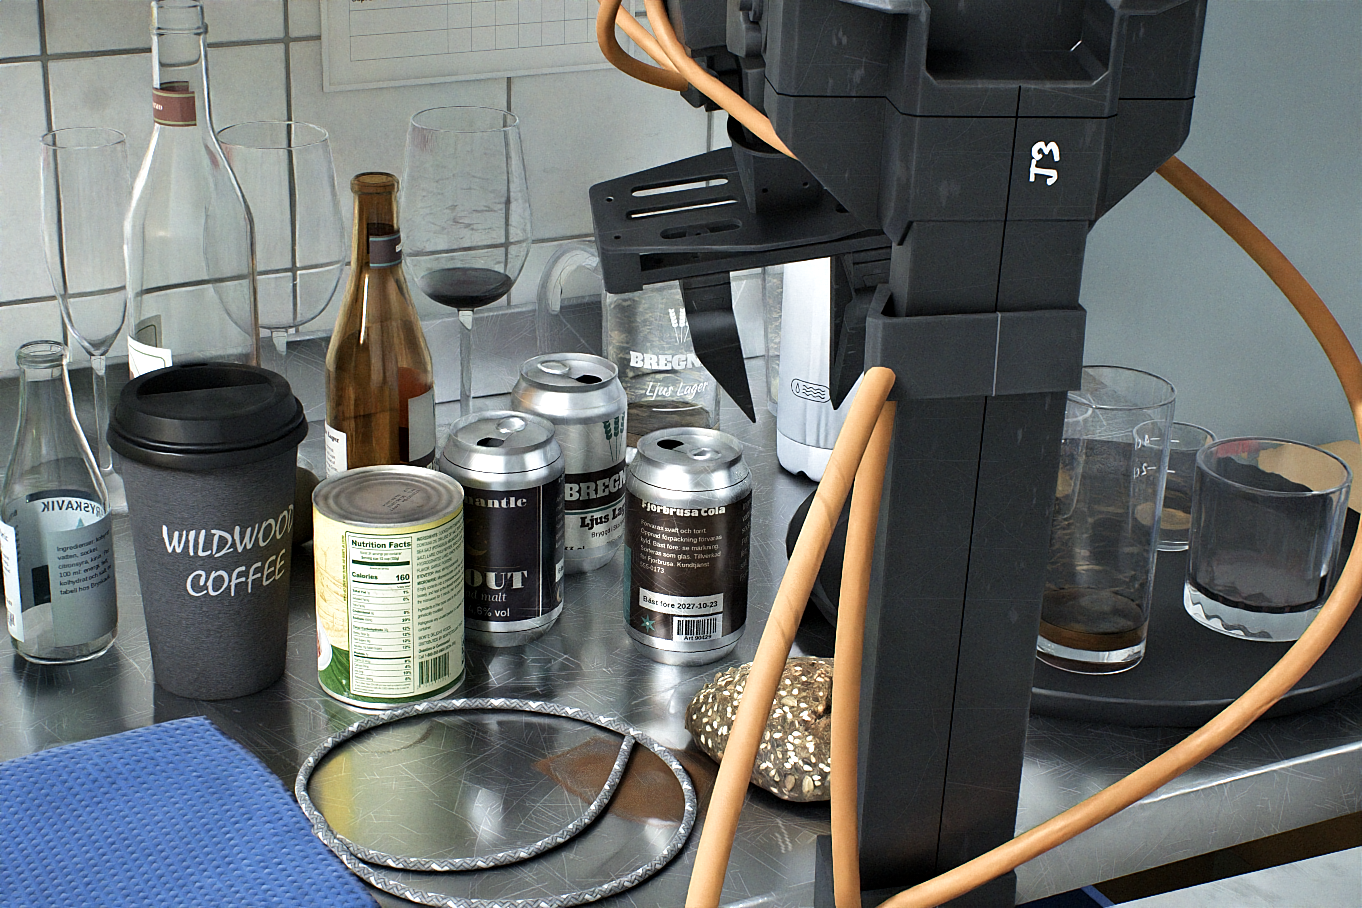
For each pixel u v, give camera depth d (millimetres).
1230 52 1817
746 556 1230
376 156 1521
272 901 1015
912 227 525
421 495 1189
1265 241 609
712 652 1233
